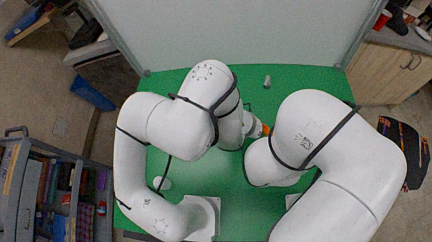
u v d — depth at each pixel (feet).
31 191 1.432
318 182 0.488
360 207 0.357
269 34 1.963
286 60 2.416
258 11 1.644
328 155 0.477
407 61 2.722
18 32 1.402
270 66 2.457
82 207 2.994
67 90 3.401
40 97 2.522
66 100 3.392
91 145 4.429
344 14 1.592
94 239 2.942
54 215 2.014
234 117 1.134
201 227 1.353
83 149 4.056
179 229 0.873
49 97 2.799
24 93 2.065
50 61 2.684
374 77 3.358
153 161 1.909
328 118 0.476
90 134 4.406
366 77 3.380
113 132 4.635
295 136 0.530
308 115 0.503
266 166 0.859
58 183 2.256
